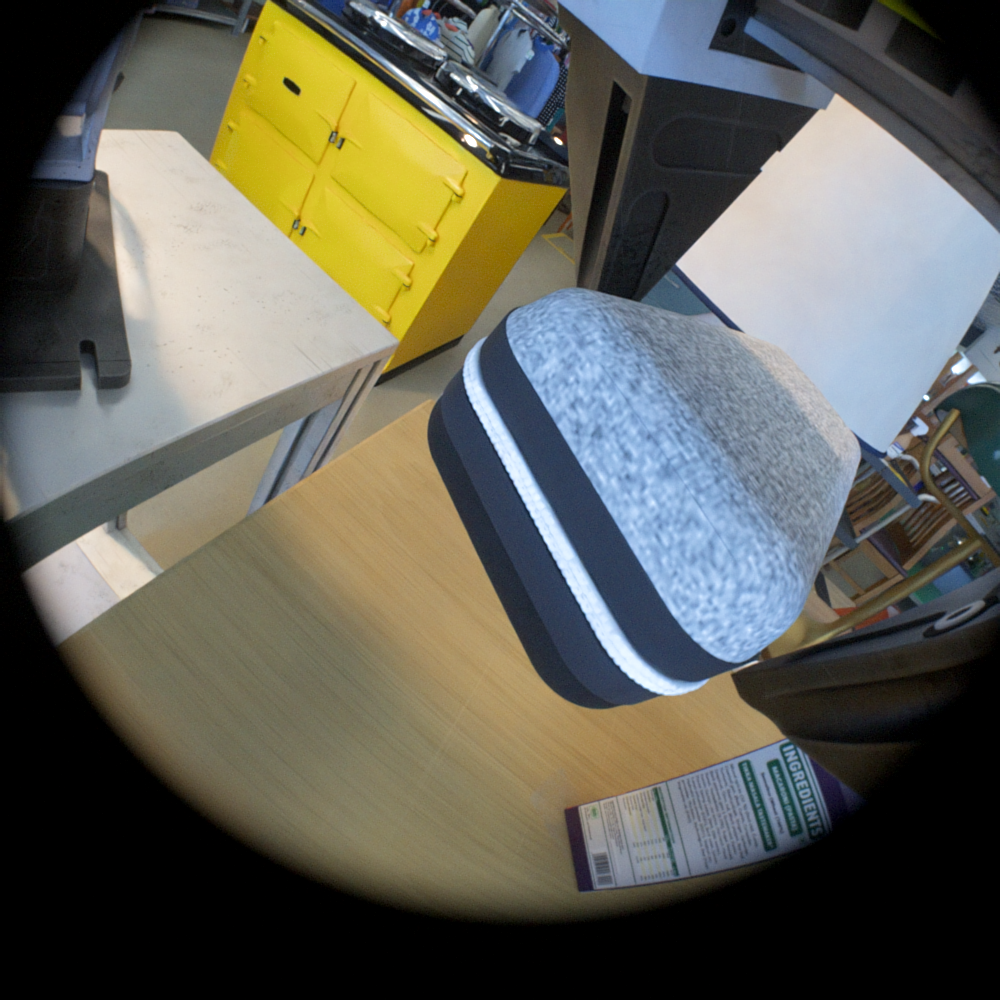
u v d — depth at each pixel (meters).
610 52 0.073
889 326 0.285
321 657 0.182
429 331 1.638
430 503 0.274
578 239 0.105
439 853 0.152
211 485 1.035
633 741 0.236
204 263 0.315
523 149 1.262
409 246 1.351
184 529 0.931
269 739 0.150
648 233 0.092
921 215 0.269
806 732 0.058
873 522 2.522
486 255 1.543
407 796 0.162
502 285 2.931
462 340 2.169
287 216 1.454
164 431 0.219
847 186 0.286
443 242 1.308
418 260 1.355
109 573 0.672
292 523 0.216
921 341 0.290
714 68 0.066
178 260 0.302
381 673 0.192
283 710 0.160
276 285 0.347
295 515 0.219
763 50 0.066
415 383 1.746
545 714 0.221
